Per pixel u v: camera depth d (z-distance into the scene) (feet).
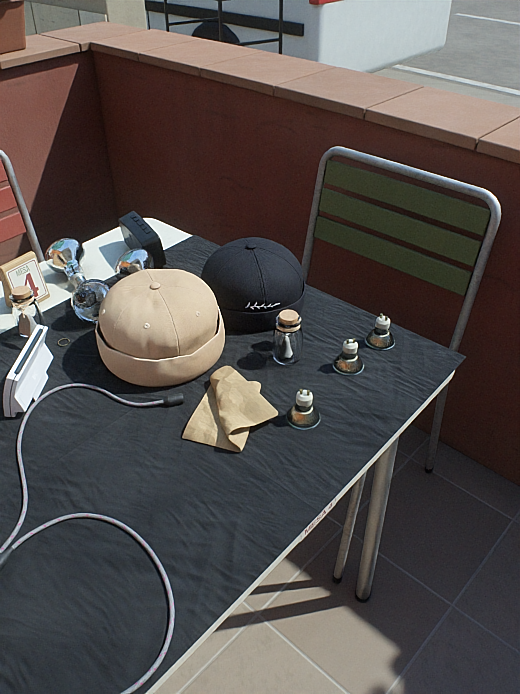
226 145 6.191
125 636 2.048
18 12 6.339
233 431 2.765
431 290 5.242
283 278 3.330
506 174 4.294
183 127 6.527
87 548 2.322
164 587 2.194
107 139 7.664
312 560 4.981
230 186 6.443
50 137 7.113
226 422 2.754
